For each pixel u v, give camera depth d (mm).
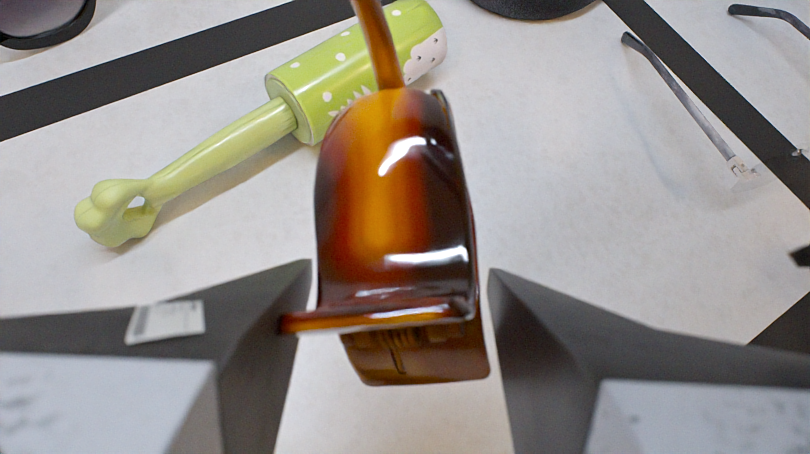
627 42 352
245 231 269
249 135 259
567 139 319
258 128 261
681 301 279
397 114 107
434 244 101
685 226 301
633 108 336
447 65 335
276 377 82
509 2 344
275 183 284
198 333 62
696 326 274
